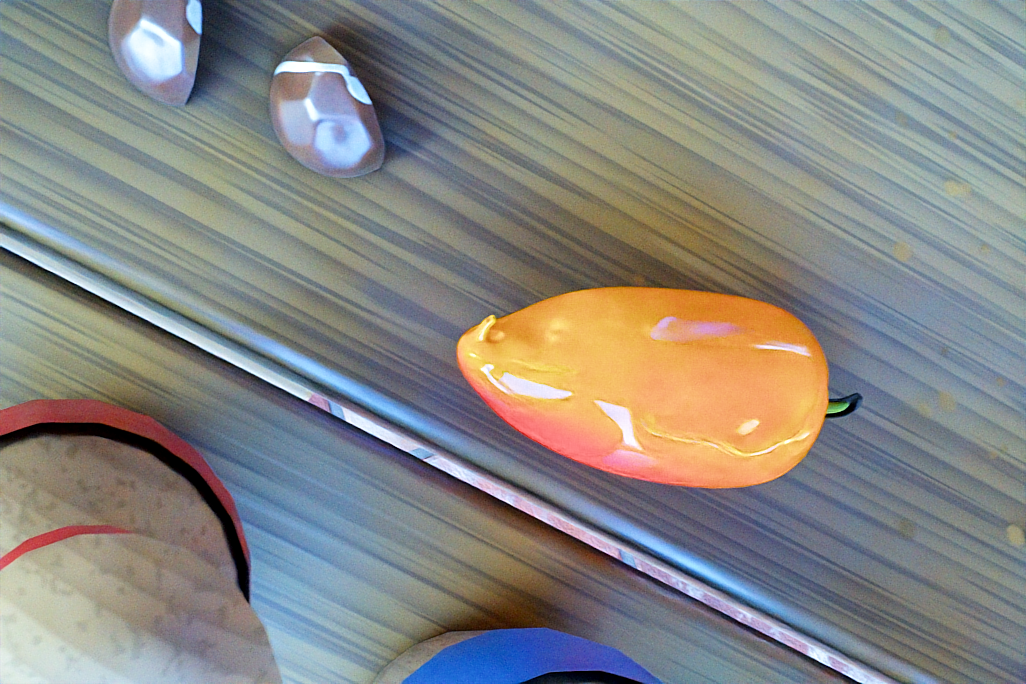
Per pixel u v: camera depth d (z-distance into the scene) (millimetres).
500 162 472
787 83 489
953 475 499
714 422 441
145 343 453
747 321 448
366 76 465
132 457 355
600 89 478
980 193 501
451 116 470
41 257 732
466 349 430
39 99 447
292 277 461
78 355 449
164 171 454
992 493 502
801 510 490
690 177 483
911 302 497
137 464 351
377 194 465
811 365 450
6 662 235
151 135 453
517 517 474
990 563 502
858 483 493
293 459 461
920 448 497
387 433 1238
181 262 455
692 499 483
